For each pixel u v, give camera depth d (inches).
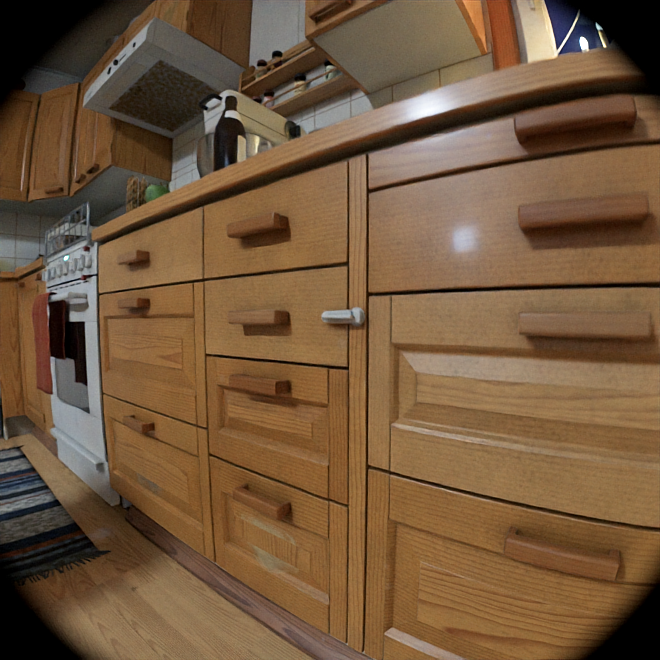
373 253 17.94
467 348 15.51
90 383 41.47
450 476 16.08
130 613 26.82
